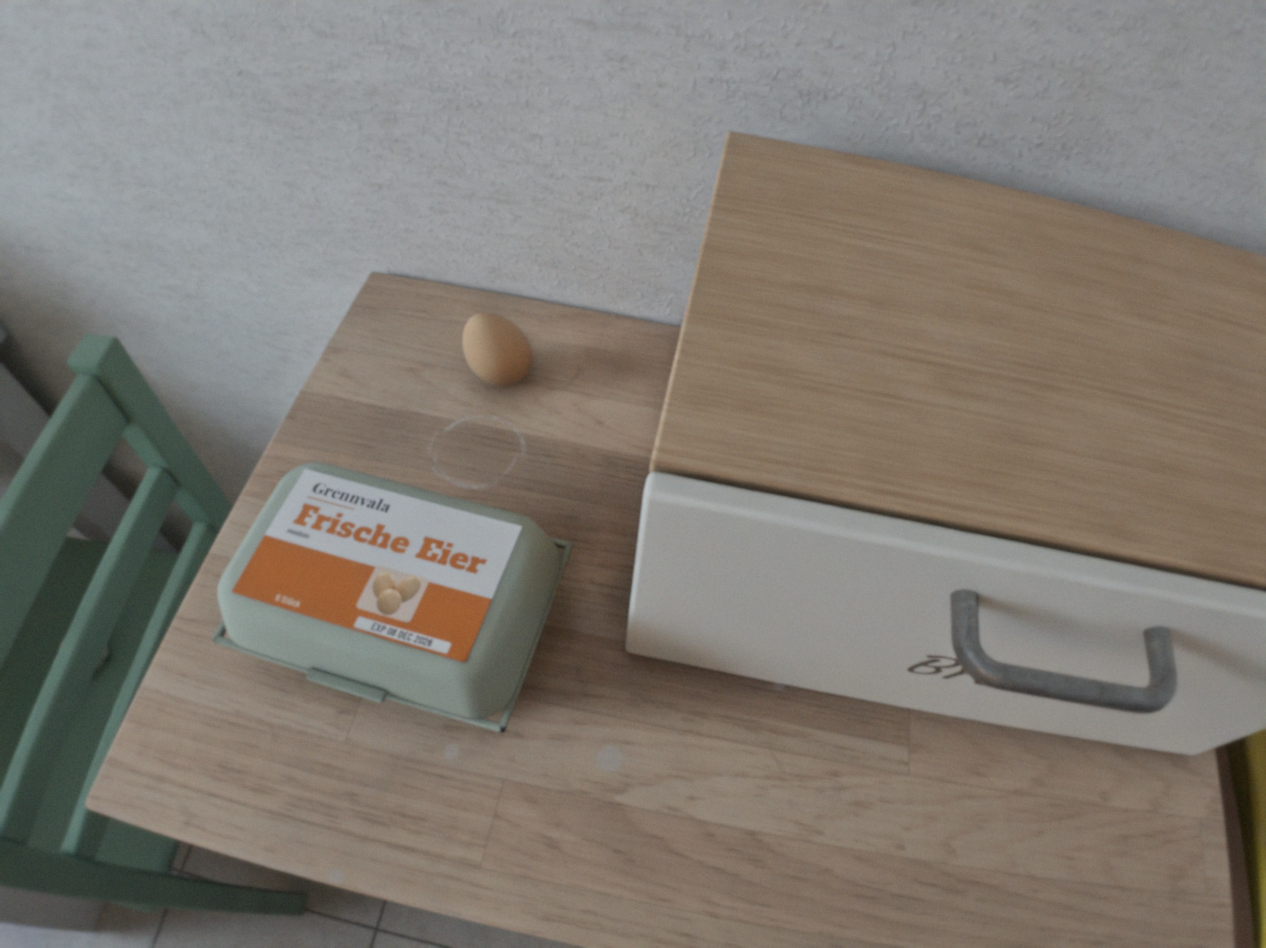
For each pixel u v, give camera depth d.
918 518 0.257
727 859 0.343
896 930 0.330
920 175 0.366
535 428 0.471
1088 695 0.247
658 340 0.521
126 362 0.518
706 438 0.264
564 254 0.500
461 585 0.333
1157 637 0.261
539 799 0.351
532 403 0.482
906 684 0.355
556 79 0.393
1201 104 0.330
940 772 0.372
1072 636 0.282
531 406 0.480
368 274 0.550
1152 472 0.272
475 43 0.382
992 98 0.356
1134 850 0.354
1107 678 0.310
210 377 0.710
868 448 0.267
